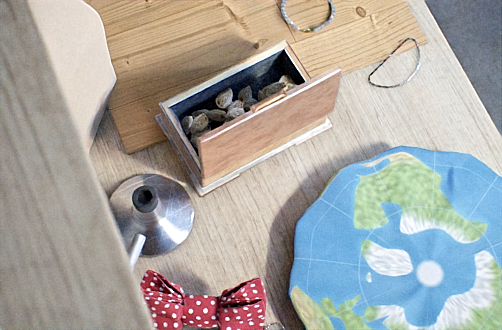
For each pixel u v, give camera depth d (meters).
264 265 0.891
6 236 0.315
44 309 0.306
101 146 0.935
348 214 0.882
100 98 0.915
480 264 0.868
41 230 0.316
